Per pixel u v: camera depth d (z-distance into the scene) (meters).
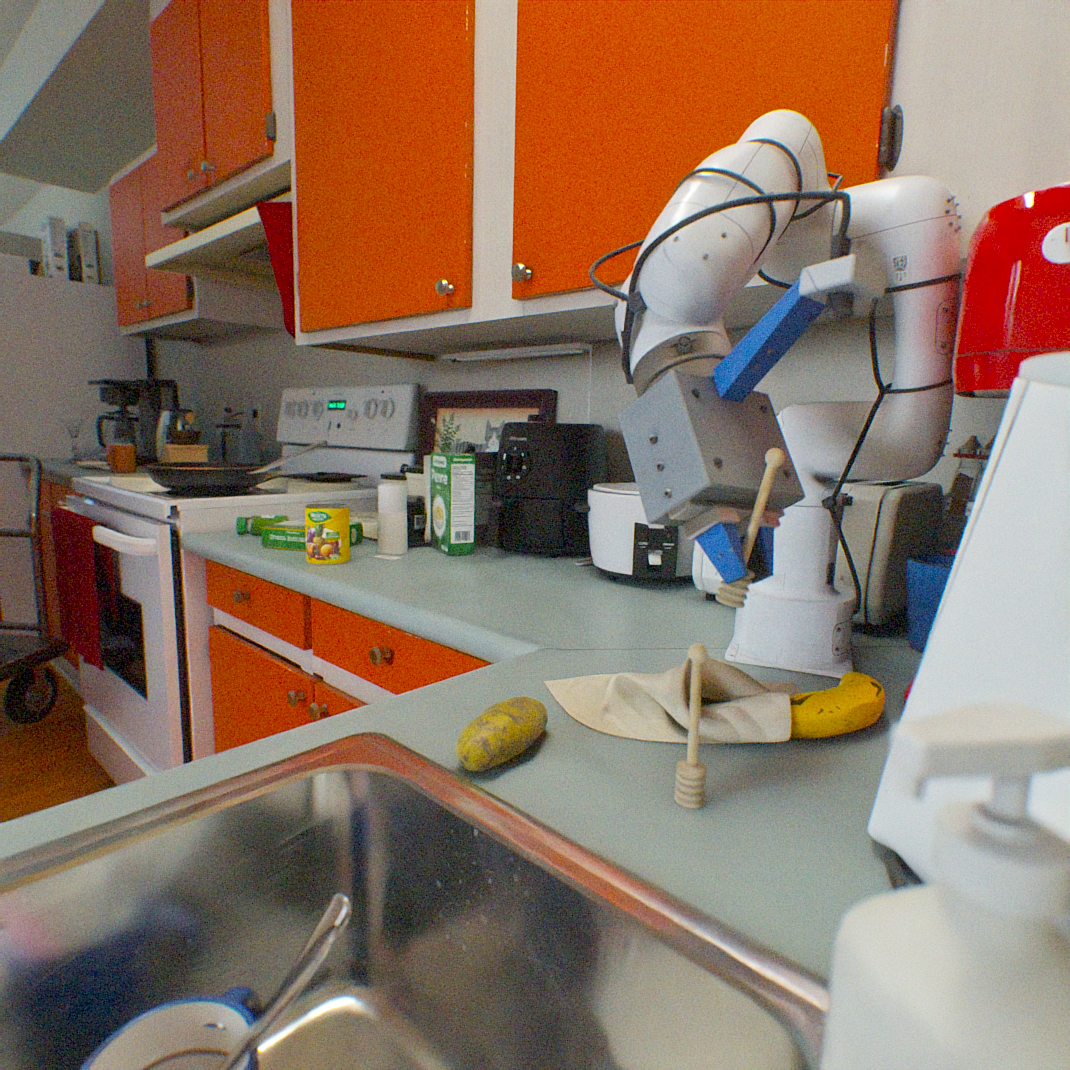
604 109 0.921
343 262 1.384
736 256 0.461
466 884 0.428
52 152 3.136
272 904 0.461
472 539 1.305
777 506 0.485
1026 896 0.168
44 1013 0.366
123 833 0.398
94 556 1.591
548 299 1.045
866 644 0.811
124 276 2.582
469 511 1.293
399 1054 0.448
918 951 0.182
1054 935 0.176
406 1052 0.449
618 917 0.346
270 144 1.560
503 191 1.088
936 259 0.571
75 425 2.674
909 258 0.575
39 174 3.426
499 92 1.073
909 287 0.581
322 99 1.379
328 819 0.483
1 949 0.350
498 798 0.444
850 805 0.454
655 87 0.865
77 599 1.702
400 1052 0.449
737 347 0.459
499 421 1.693
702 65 0.819
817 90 0.733
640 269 0.471
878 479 0.673
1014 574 0.319
